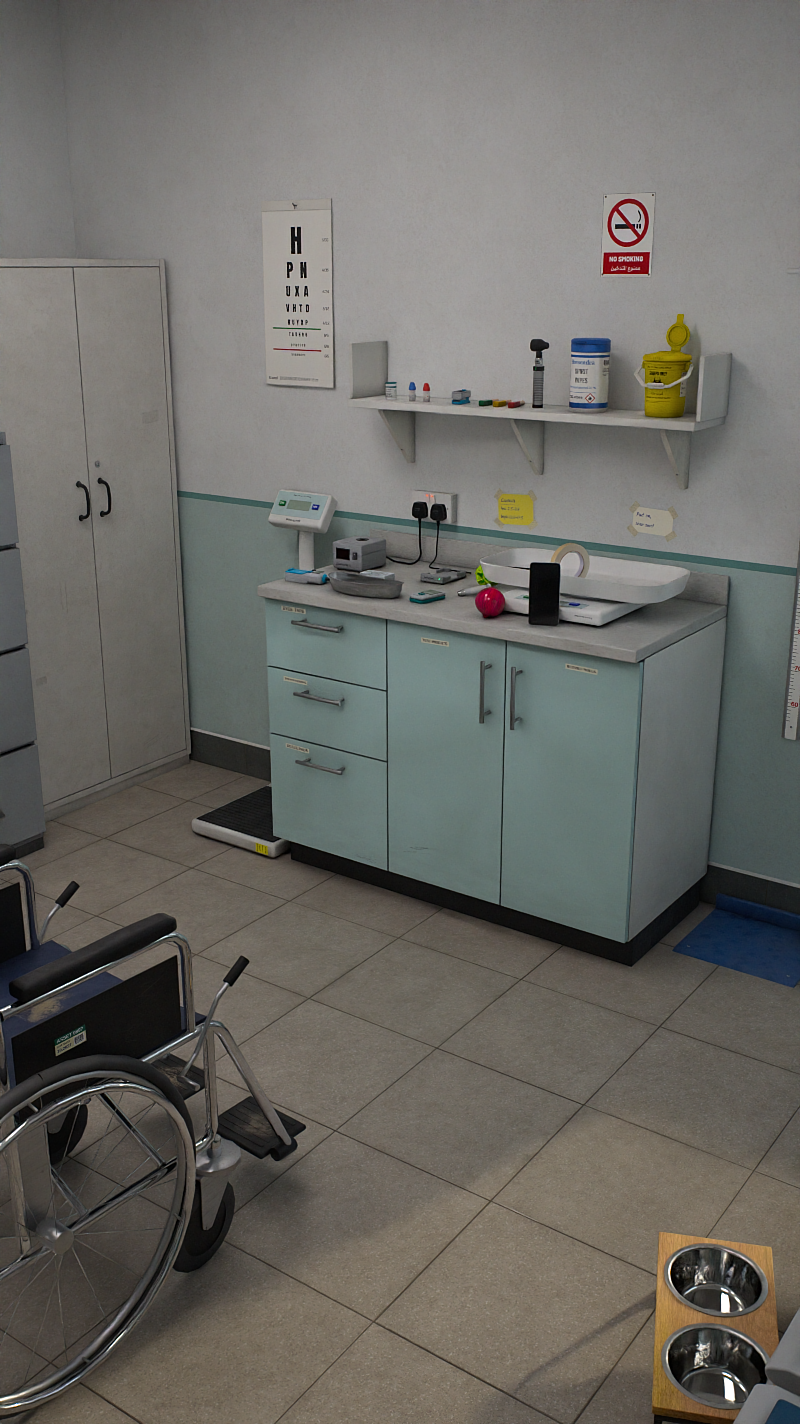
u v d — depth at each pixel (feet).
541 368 12.000
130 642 15.240
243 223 13.985
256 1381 7.333
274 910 12.695
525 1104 9.749
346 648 12.310
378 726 12.327
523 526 12.951
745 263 11.061
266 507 14.813
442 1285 8.020
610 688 10.789
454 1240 8.390
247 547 15.134
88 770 15.066
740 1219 8.567
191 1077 9.336
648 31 11.035
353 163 13.015
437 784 12.096
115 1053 7.274
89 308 13.895
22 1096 6.605
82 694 14.785
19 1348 7.561
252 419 14.603
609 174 11.543
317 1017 10.885
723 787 12.419
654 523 12.128
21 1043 6.748
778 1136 9.388
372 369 13.180
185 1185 7.713
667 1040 10.547
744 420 11.407
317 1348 7.556
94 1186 8.892
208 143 13.982
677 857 11.986
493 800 11.772
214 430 14.968
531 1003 11.082
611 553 12.472
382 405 12.747
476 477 13.119
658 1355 6.977
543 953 11.888
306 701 12.773
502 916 12.345
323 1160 9.144
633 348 11.824
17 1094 6.589
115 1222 8.557
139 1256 8.262
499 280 12.420
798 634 11.506
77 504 14.238
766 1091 9.894
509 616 11.491
